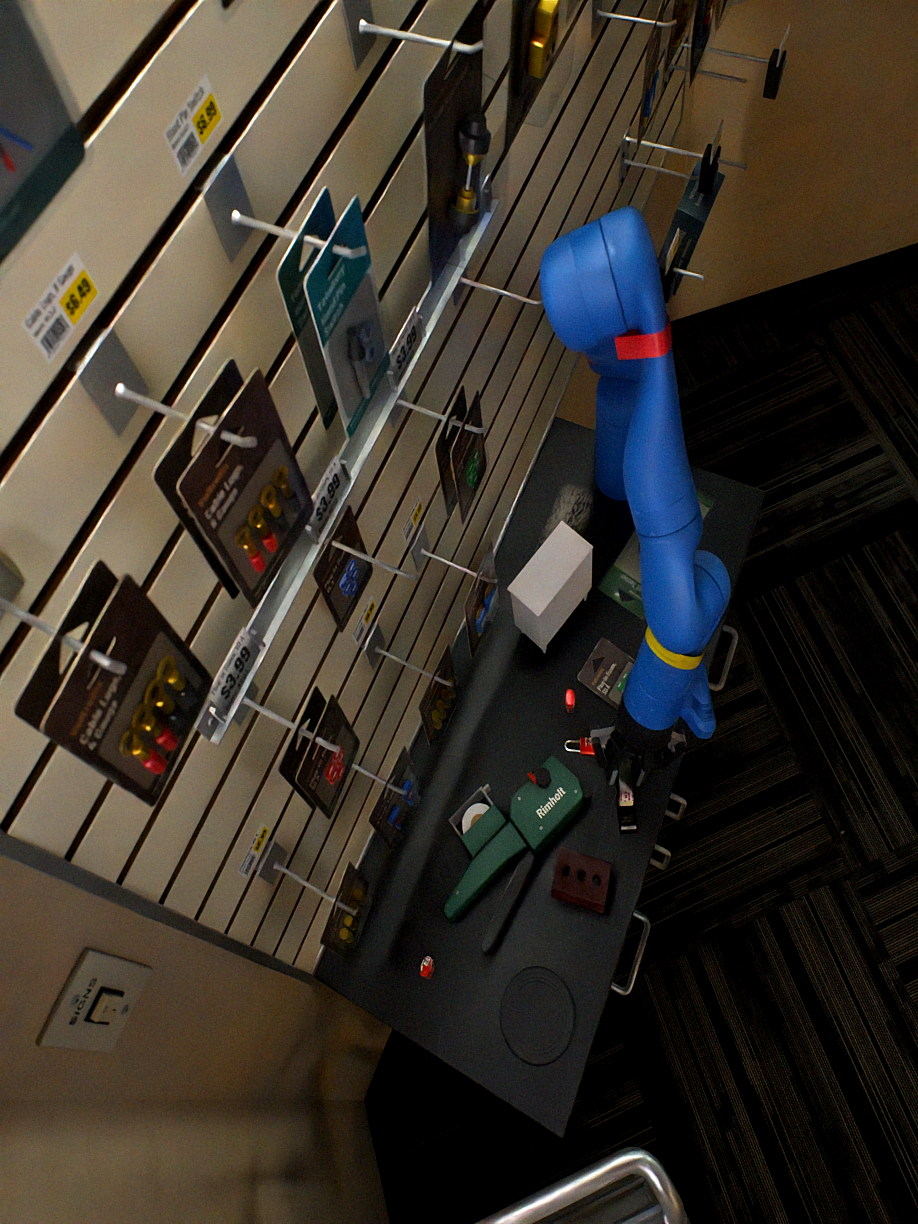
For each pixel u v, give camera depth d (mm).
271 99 578
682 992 1790
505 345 1156
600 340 766
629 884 1150
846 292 2491
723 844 1902
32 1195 645
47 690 451
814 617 2093
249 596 590
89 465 520
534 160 1055
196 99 515
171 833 724
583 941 1128
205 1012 925
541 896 1159
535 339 1264
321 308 556
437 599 1189
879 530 2166
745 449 2319
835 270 2407
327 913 1139
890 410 2307
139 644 485
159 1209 817
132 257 504
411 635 1133
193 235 546
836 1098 1676
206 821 773
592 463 1437
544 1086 1064
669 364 767
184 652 535
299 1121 1285
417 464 999
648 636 947
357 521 886
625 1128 1703
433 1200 1697
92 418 511
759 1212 1617
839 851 1863
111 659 444
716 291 2360
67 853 625
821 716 1990
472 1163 1714
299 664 855
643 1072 1739
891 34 1868
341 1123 1496
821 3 1771
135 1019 792
